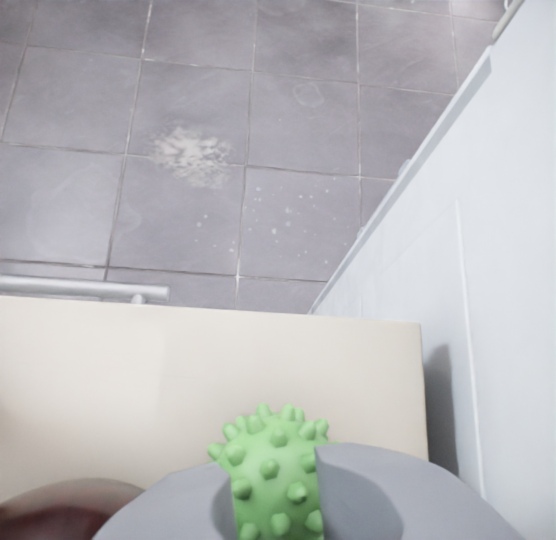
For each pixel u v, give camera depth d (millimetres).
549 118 191
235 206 1138
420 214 324
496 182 228
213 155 1174
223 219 1123
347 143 1234
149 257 1072
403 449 230
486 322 228
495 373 217
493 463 214
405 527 78
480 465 223
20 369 220
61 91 1178
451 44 1388
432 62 1358
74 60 1211
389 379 240
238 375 231
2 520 159
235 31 1305
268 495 163
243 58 1280
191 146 1173
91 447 213
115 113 1177
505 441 206
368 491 101
